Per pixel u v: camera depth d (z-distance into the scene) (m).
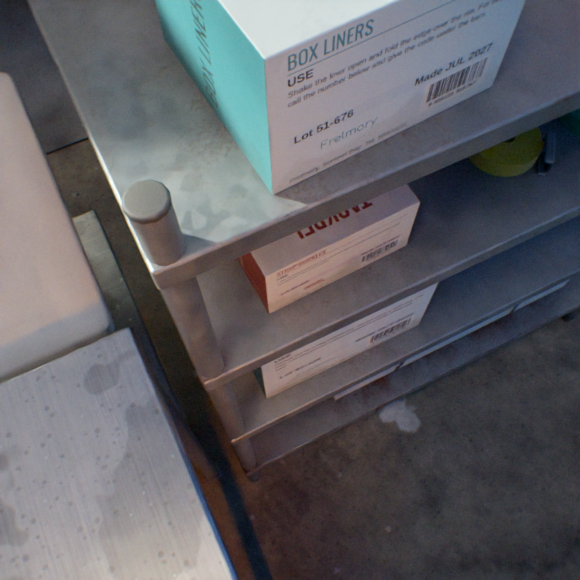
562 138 0.854
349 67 0.407
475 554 1.379
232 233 0.472
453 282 1.117
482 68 0.497
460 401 1.530
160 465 0.633
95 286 0.762
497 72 0.538
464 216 0.803
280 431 1.326
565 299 1.448
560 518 1.409
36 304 0.753
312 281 0.730
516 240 0.798
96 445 0.643
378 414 1.520
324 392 1.033
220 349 0.729
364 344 1.027
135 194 0.409
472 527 1.404
